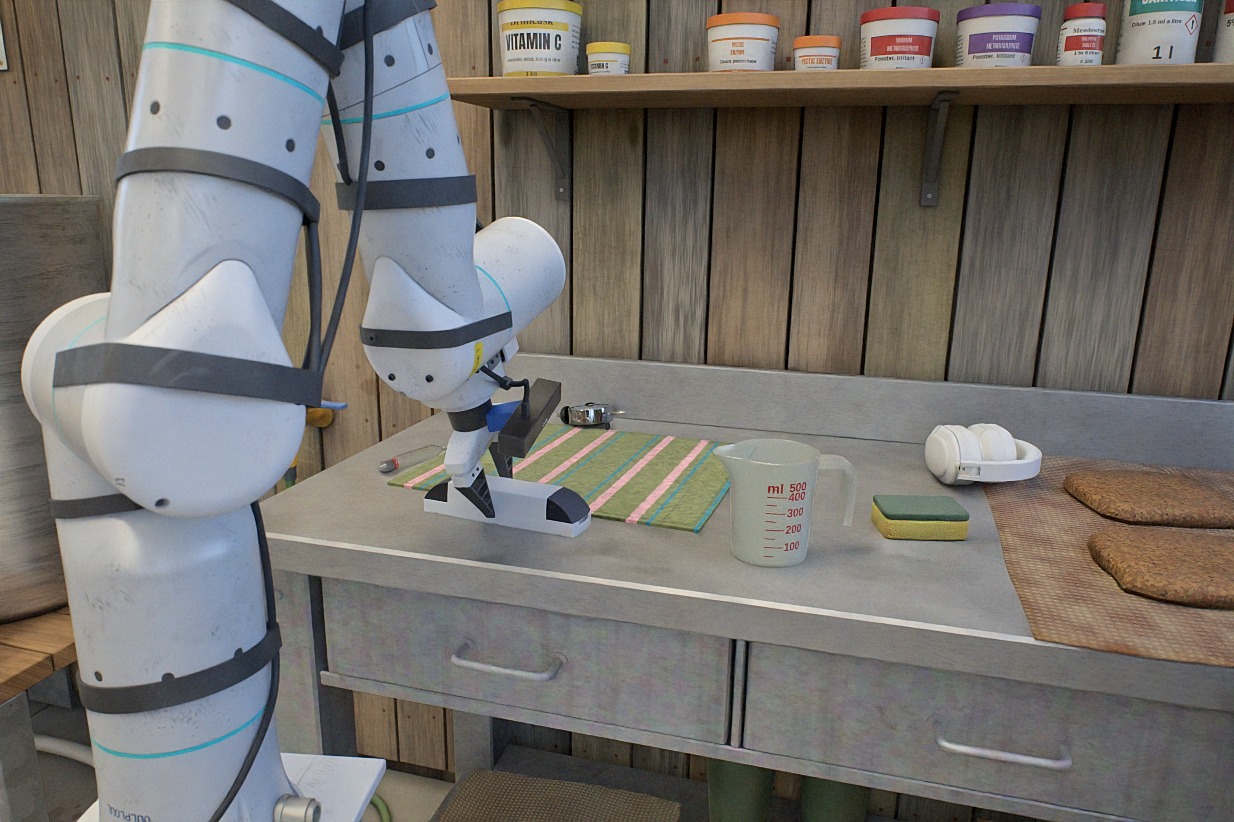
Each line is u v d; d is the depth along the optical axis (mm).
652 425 1438
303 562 960
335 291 1613
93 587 560
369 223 679
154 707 576
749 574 881
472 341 724
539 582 883
